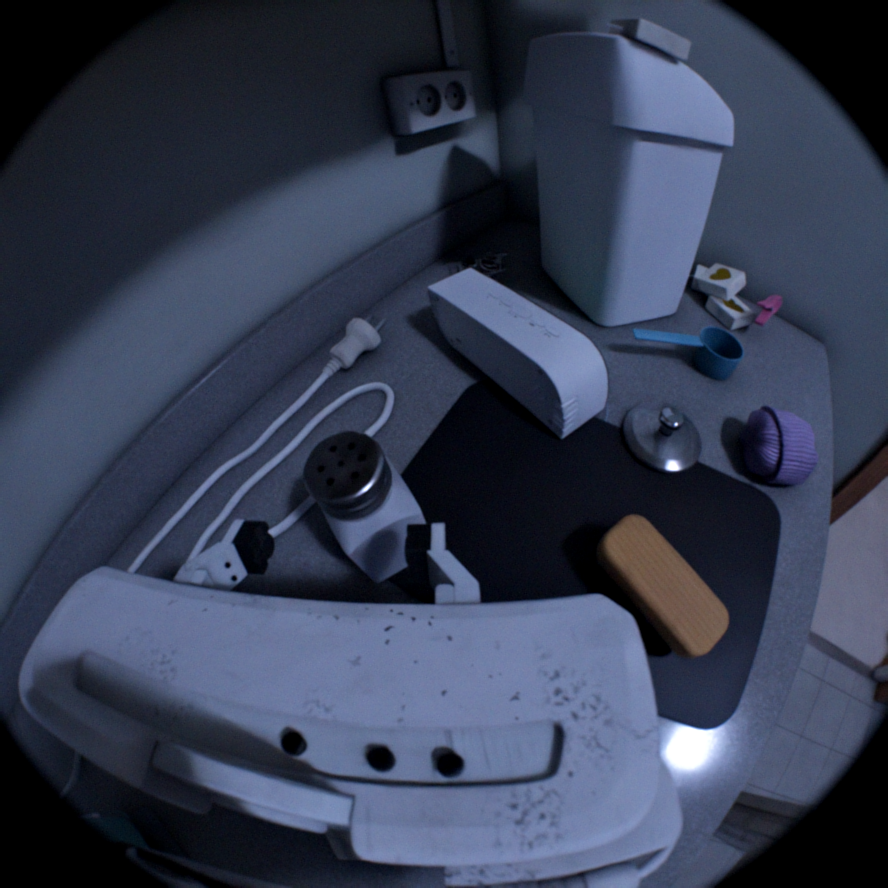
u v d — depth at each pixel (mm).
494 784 59
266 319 331
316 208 308
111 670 72
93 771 137
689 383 301
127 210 175
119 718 57
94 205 151
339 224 339
